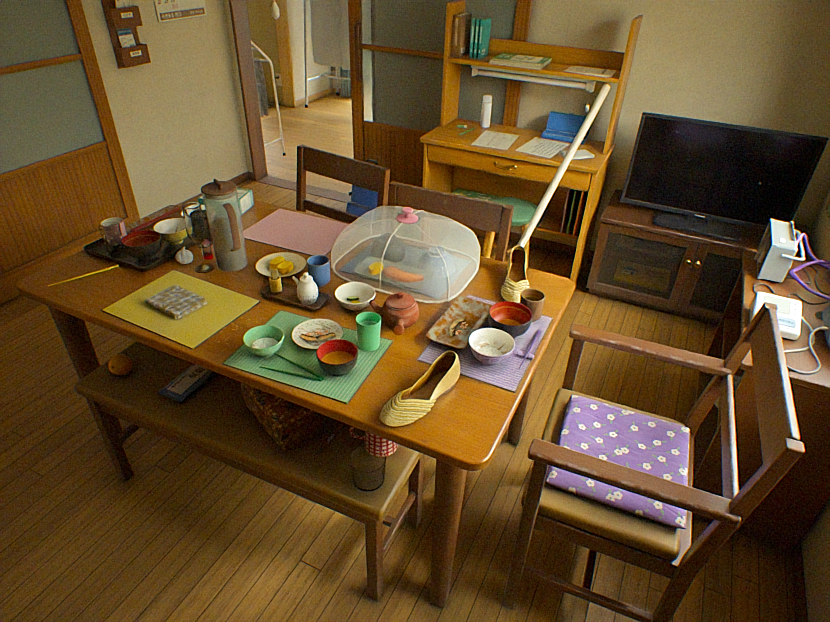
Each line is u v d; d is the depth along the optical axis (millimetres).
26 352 2511
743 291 1839
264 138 5029
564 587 1486
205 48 3549
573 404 1639
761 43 2483
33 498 1889
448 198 1917
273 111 5748
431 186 3103
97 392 1688
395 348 1476
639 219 2745
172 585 1658
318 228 2029
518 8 2797
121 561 1715
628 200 2769
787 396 1121
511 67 2720
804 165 2377
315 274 1675
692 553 1240
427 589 1669
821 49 2404
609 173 3052
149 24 3157
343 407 1292
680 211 2688
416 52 3139
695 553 1232
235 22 3607
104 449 2070
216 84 3709
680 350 1575
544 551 1781
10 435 2113
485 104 2969
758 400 1234
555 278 1792
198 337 1487
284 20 5410
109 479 1961
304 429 1515
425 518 1867
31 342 2570
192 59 3483
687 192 2634
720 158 2502
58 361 2467
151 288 1675
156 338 1483
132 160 3296
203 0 3429
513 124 3100
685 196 2646
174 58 3364
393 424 1231
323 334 1493
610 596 1666
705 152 2516
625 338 1614
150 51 3208
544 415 2276
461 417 1276
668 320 2855
